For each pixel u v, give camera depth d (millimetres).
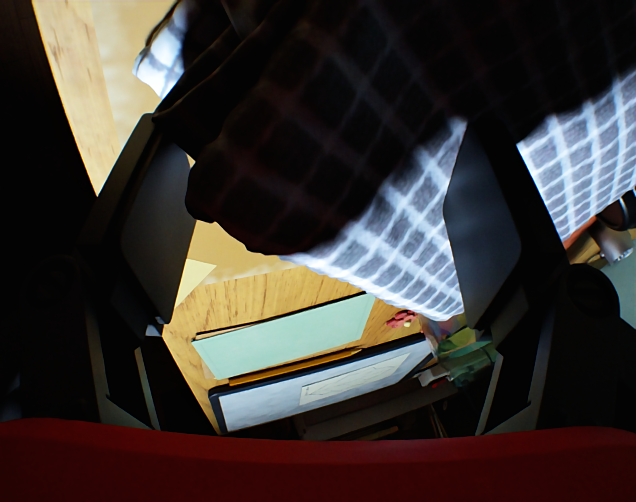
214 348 297
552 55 73
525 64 75
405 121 78
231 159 62
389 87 71
